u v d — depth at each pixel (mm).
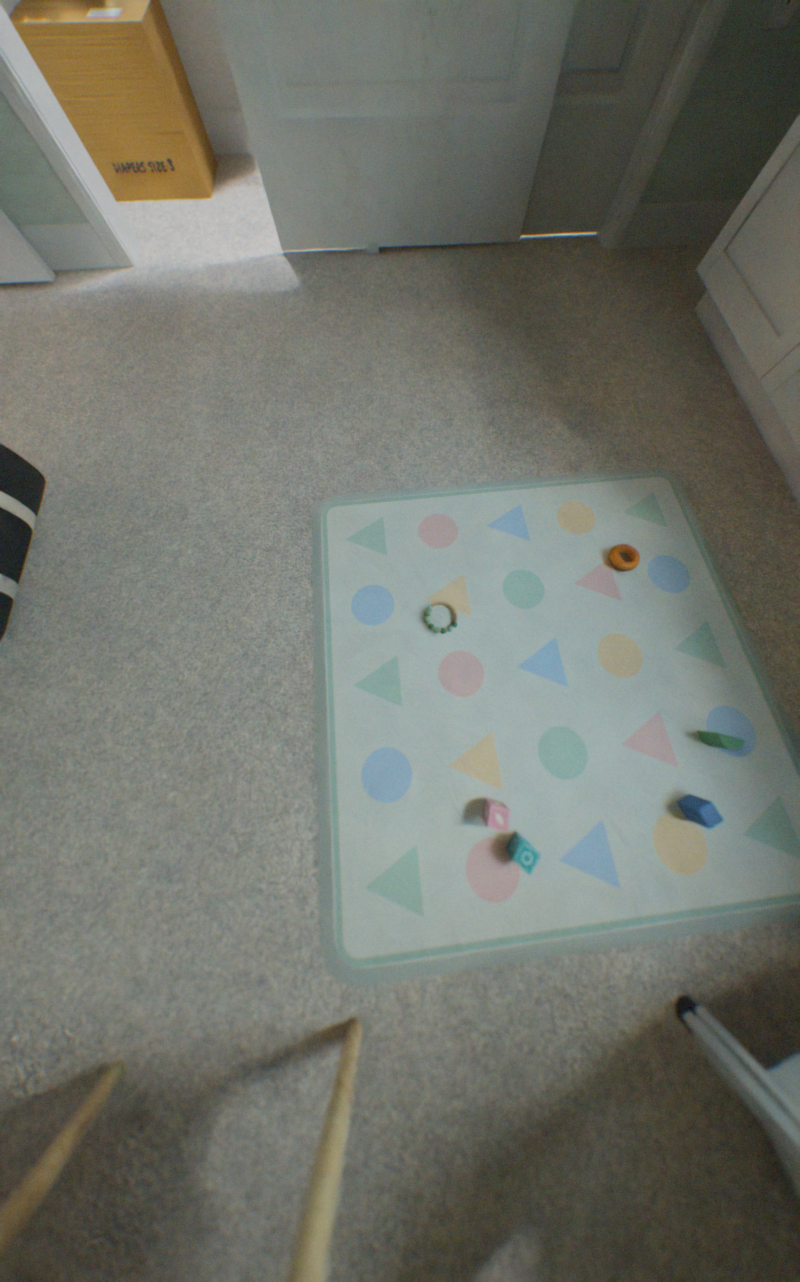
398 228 964
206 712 583
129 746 565
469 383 841
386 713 576
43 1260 387
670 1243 394
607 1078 438
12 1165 411
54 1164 347
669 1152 417
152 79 892
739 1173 412
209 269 983
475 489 728
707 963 477
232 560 678
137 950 478
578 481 736
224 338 889
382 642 617
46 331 893
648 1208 403
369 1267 387
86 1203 401
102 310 922
